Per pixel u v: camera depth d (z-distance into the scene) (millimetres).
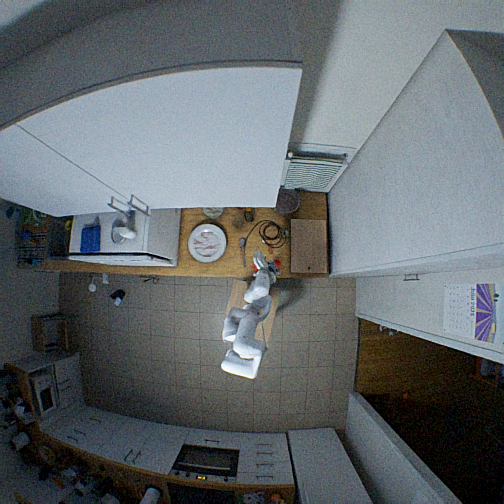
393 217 700
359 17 329
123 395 2184
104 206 824
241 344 916
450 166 409
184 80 272
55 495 994
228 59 254
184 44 260
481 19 207
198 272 1425
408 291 1373
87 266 1431
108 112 313
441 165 440
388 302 1634
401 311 1442
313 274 1422
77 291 2306
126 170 547
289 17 268
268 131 415
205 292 2306
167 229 1237
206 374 2220
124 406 2169
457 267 681
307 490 1185
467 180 362
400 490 956
